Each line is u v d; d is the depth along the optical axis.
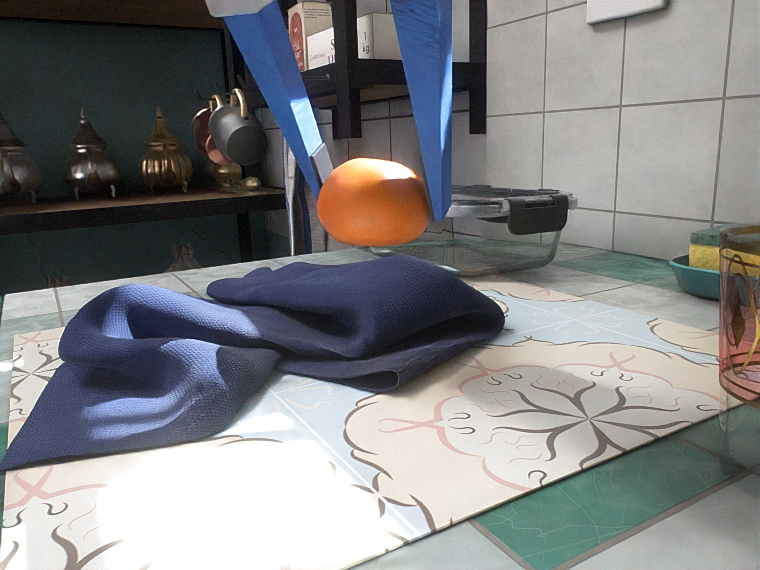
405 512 0.194
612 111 0.580
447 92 0.235
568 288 0.470
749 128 0.474
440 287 0.331
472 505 0.196
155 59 1.359
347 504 0.199
